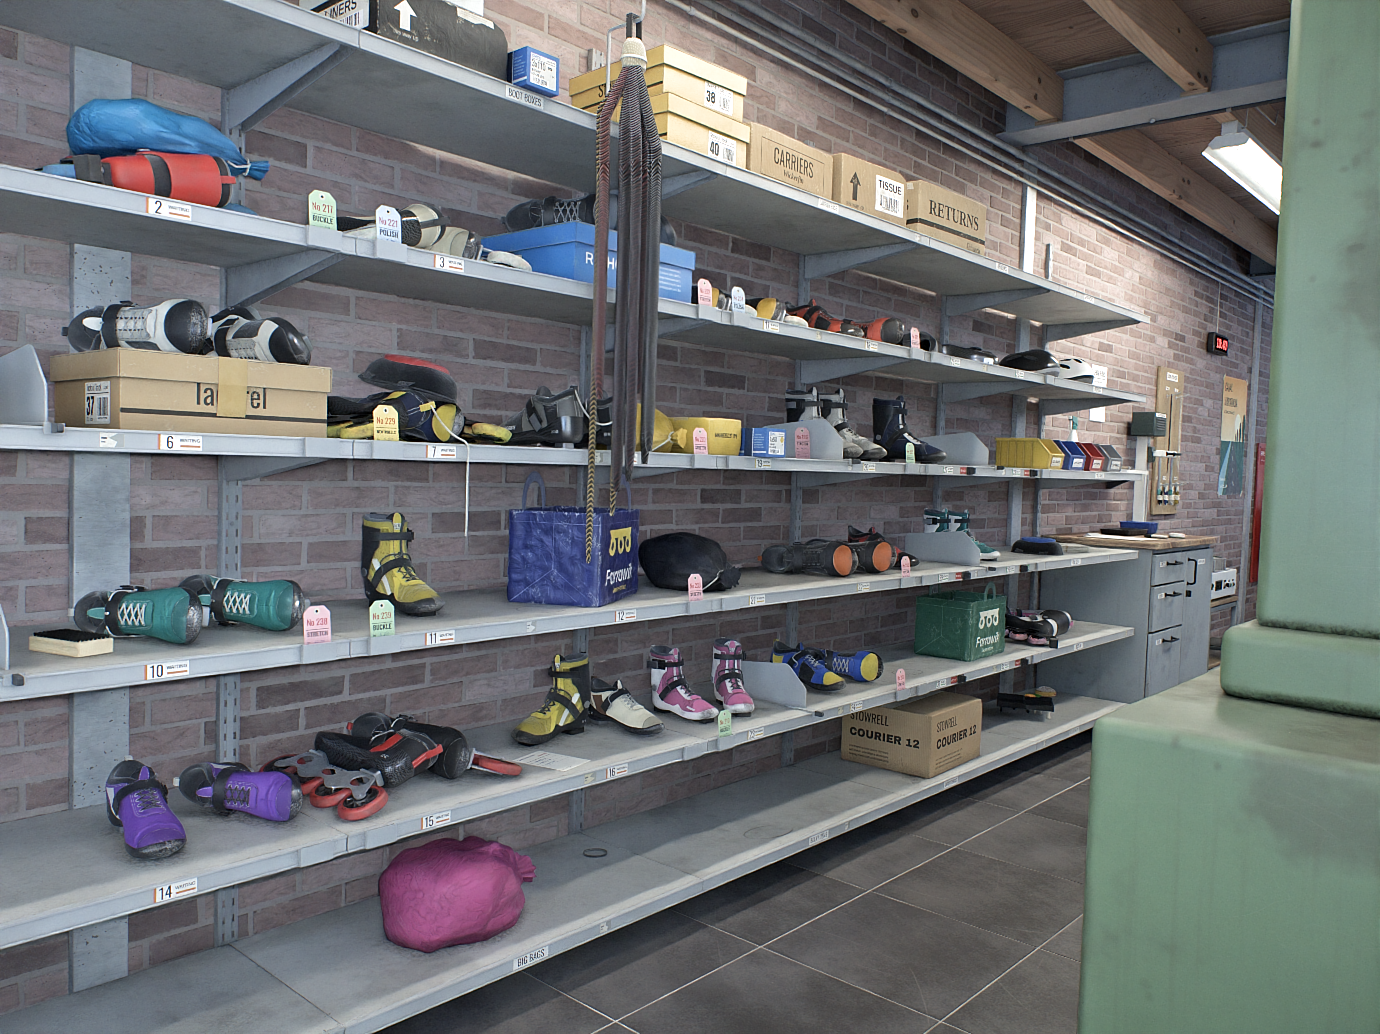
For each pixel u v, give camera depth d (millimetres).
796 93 3610
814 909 2870
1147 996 1699
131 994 2039
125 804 1837
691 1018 2285
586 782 2371
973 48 3961
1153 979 1693
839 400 3415
